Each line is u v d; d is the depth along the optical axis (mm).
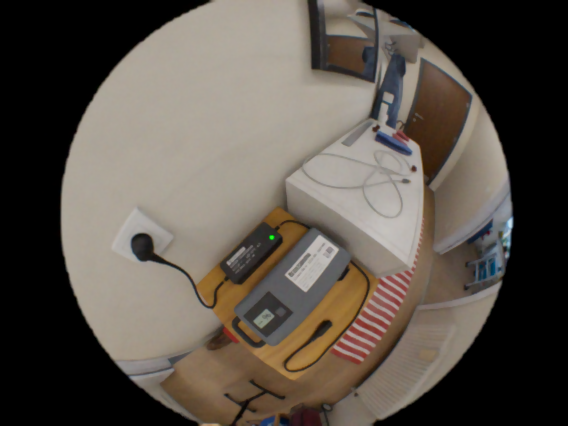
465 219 520
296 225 367
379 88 489
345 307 248
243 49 74
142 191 101
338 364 606
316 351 196
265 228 320
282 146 266
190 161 142
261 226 324
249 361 669
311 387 474
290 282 228
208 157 161
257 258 284
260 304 207
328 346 200
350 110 392
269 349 204
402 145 381
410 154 384
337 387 428
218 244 285
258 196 307
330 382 487
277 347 207
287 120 227
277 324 187
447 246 797
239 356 693
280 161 293
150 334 162
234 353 707
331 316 241
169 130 94
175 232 175
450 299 561
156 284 169
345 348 691
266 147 235
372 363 525
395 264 219
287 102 195
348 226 267
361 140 421
